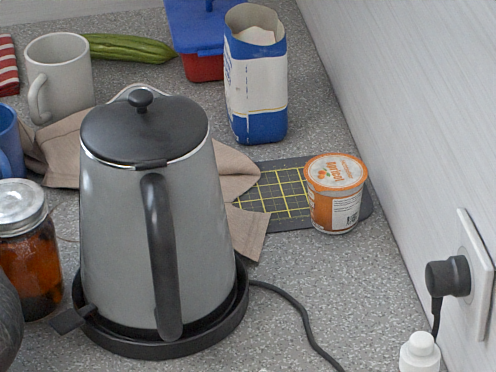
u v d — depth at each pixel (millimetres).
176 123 1074
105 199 1078
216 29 1495
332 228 1301
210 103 1495
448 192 1083
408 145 1198
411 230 1238
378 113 1304
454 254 1050
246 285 1221
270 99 1383
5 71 1530
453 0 977
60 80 1402
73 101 1429
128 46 1538
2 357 1047
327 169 1281
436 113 1081
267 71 1357
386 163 1302
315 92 1514
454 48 996
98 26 1636
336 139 1441
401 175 1244
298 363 1176
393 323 1216
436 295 1016
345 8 1385
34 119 1403
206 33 1488
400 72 1184
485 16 905
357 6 1323
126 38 1542
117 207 1077
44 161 1377
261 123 1404
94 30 1628
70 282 1258
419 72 1115
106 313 1167
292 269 1273
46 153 1371
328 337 1201
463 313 1050
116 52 1542
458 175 1044
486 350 1038
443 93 1049
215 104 1494
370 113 1341
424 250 1198
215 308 1181
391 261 1283
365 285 1256
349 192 1264
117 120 1077
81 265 1176
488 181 964
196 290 1149
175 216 1087
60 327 1151
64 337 1200
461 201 1047
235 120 1406
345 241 1306
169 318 1075
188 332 1175
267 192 1363
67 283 1256
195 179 1081
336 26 1450
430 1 1042
